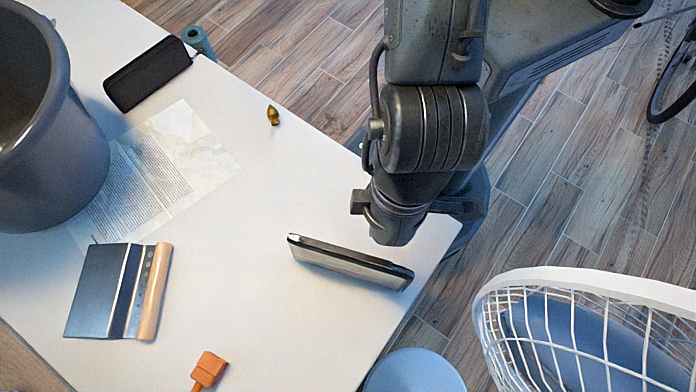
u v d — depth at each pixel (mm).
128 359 605
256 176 734
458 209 393
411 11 235
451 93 256
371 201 372
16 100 710
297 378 603
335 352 619
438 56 244
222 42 1810
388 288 645
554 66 543
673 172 1620
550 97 1750
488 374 1297
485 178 1307
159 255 646
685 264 1468
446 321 1359
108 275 641
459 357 1315
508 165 1607
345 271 626
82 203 665
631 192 1578
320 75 1755
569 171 1606
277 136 769
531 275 270
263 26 1856
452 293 1397
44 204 593
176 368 603
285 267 669
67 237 677
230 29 1842
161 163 737
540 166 1611
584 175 1601
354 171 745
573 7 515
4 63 652
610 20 514
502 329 313
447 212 392
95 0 892
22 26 581
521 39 490
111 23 867
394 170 270
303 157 753
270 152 755
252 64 1766
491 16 503
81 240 675
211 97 799
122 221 691
